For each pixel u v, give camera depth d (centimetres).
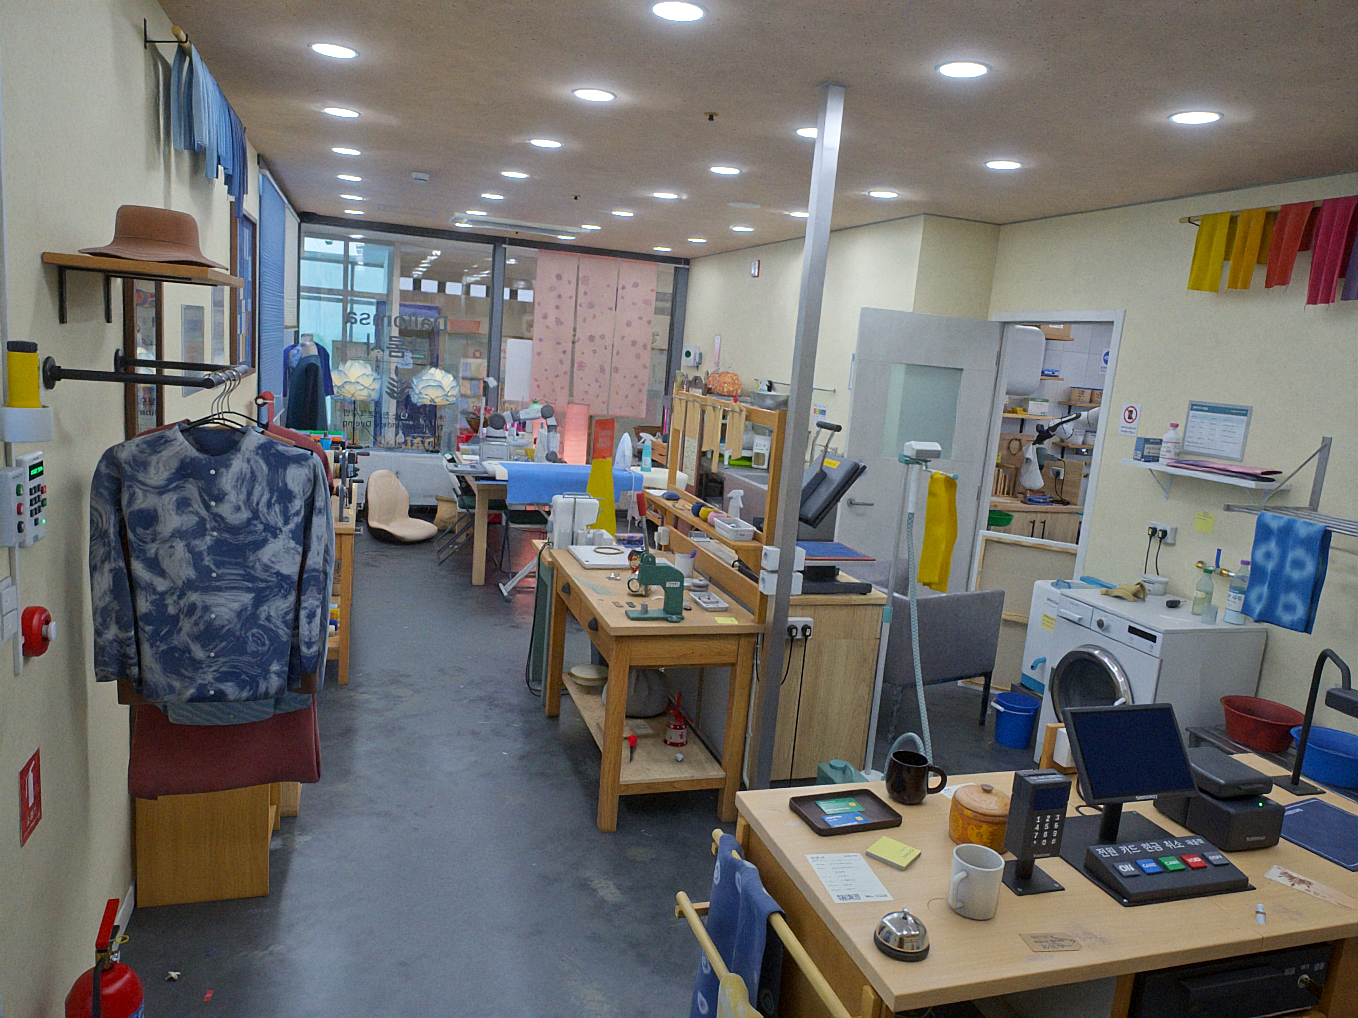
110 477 204.9
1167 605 406.9
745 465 725.5
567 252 897.8
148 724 238.2
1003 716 457.4
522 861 322.5
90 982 197.5
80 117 210.5
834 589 374.6
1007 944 147.7
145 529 207.7
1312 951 162.4
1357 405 357.6
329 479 242.3
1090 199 463.3
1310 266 376.9
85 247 216.8
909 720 481.6
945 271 557.0
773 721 344.8
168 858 280.2
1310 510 371.9
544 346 910.0
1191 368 430.0
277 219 632.3
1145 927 155.5
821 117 310.5
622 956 277.0
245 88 382.3
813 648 374.4
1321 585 325.8
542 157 475.6
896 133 365.1
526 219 736.4
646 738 383.5
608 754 340.5
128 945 263.6
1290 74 261.3
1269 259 380.1
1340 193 366.0
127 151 251.7
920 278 552.8
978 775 208.8
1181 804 192.2
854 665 381.9
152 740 239.1
